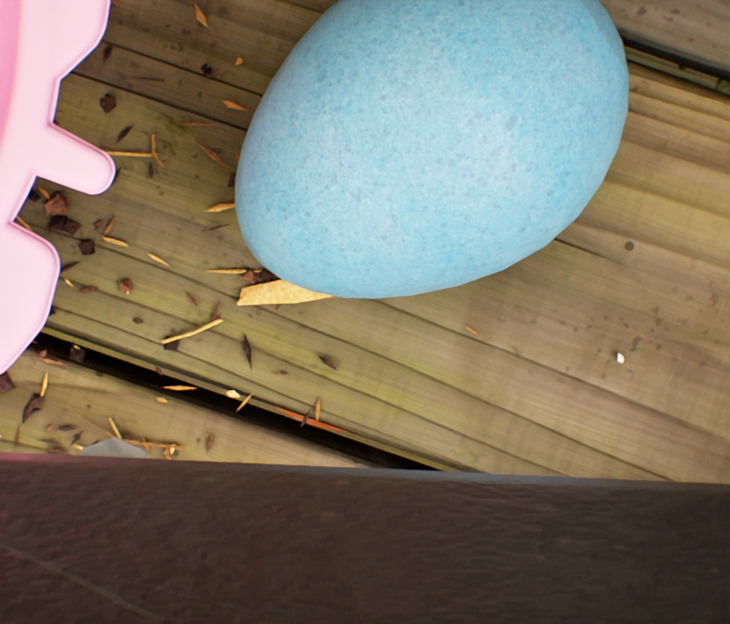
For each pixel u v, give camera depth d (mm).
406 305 335
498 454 338
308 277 297
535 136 275
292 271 297
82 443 339
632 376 336
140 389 339
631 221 333
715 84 845
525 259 334
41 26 270
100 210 335
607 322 335
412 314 336
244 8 331
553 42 276
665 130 331
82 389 338
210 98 333
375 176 277
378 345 336
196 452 339
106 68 333
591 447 337
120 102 333
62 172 272
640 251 333
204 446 339
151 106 333
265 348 337
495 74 272
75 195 335
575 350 335
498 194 277
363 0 284
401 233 281
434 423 337
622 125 293
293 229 289
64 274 337
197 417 338
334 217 283
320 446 341
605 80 282
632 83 330
